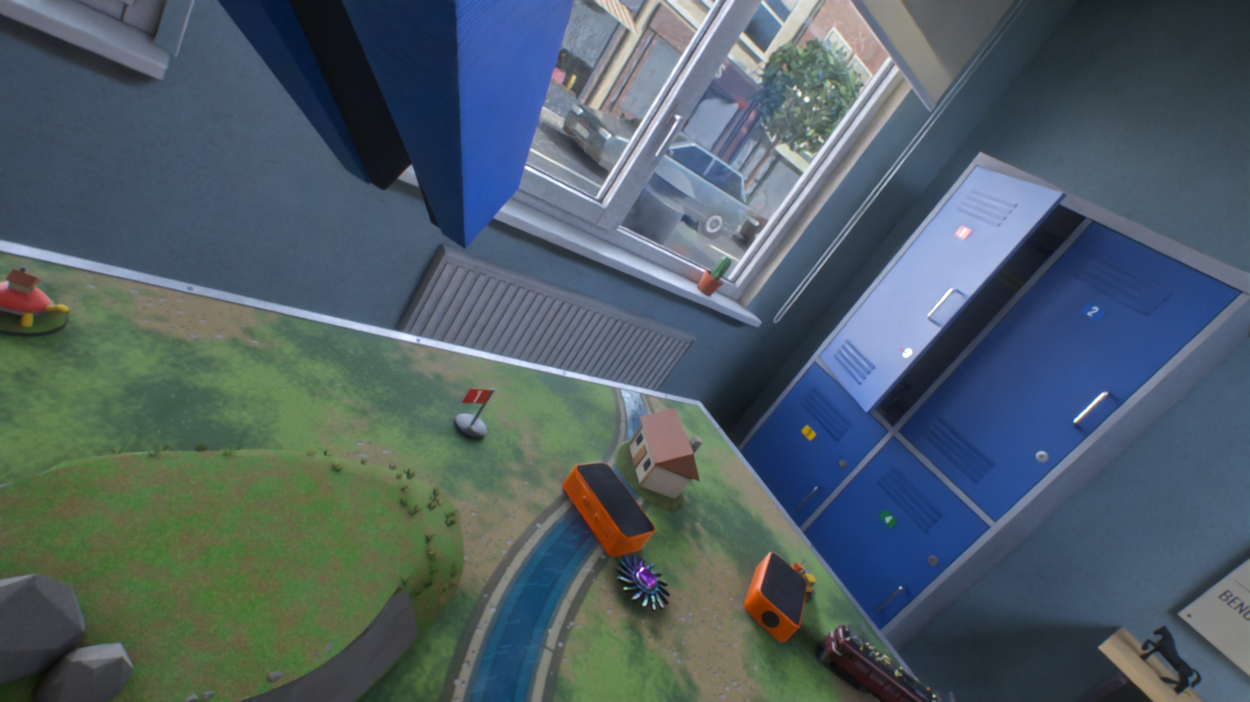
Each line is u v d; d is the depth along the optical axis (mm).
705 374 2515
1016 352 1698
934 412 1819
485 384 792
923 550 1755
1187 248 1479
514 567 561
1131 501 1792
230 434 498
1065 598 1852
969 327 2210
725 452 1075
